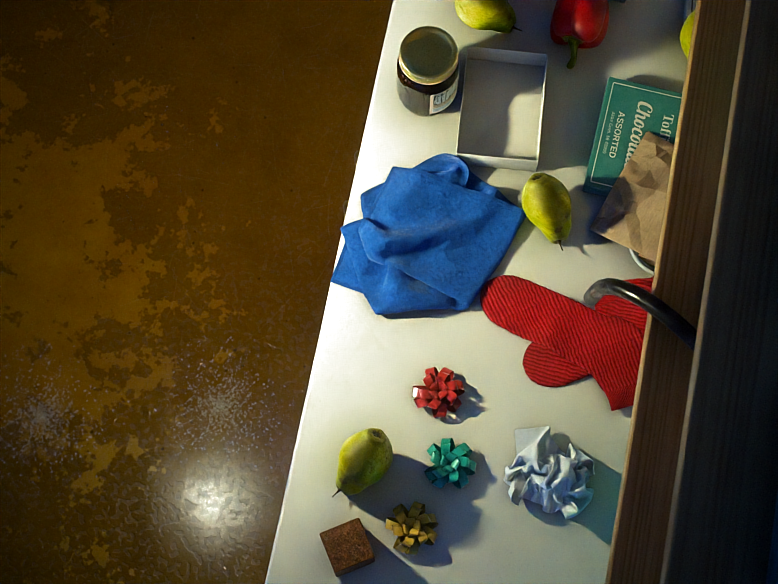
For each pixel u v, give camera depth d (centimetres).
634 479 141.0
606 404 190.0
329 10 305.3
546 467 184.7
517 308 193.1
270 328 286.4
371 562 183.7
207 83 300.8
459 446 186.7
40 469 278.9
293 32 303.9
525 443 188.5
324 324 193.2
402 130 200.7
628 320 192.0
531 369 190.9
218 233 291.9
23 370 284.3
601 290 151.6
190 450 279.8
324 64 301.9
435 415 189.4
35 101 299.9
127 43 303.4
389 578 184.0
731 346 109.5
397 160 199.5
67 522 276.1
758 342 109.6
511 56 201.5
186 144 297.1
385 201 196.3
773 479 106.7
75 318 287.1
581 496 185.1
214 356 284.9
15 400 282.6
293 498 186.8
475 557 184.7
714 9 154.7
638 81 202.6
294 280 289.1
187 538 275.2
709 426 107.8
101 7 305.7
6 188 294.7
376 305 192.3
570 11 198.3
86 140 297.5
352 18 304.7
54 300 288.2
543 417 189.6
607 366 190.7
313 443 188.8
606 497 186.7
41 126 298.4
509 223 195.9
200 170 295.6
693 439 107.6
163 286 288.9
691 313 145.6
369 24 304.4
